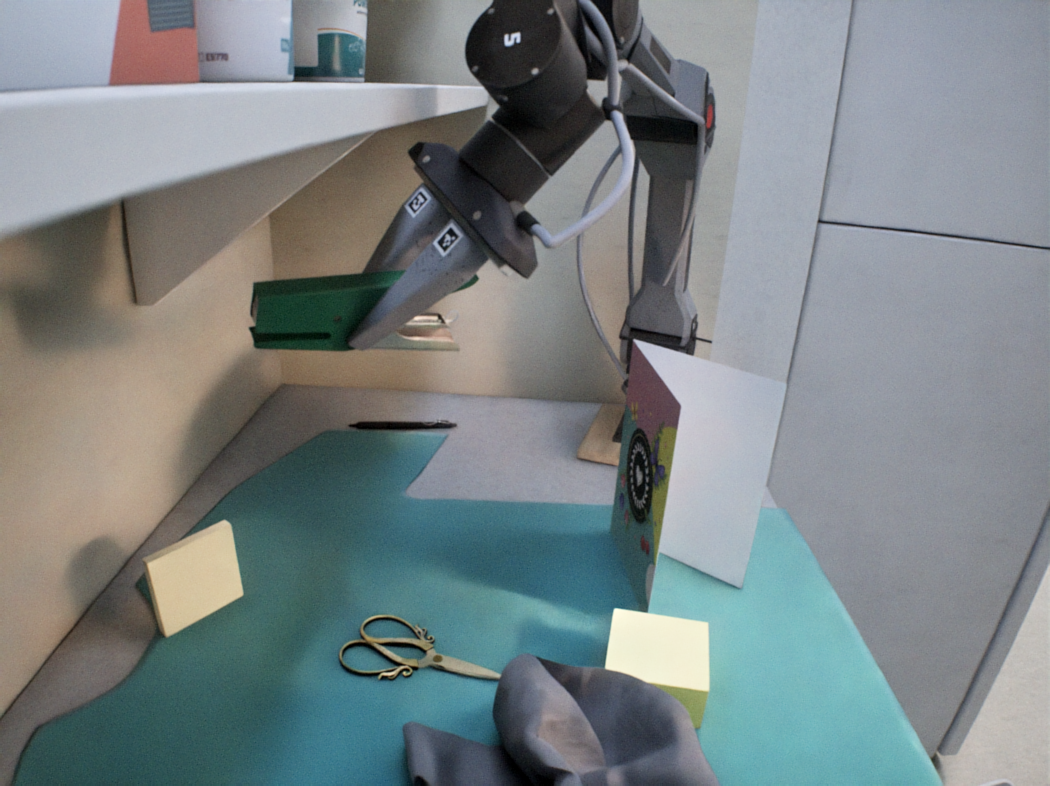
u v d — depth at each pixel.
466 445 0.900
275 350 1.019
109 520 0.616
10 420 0.478
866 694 0.539
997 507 1.192
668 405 0.554
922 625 1.305
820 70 0.856
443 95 0.528
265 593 0.617
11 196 0.103
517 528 0.736
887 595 1.275
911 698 1.387
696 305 0.989
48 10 0.216
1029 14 0.867
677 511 0.683
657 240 0.795
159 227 0.607
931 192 0.978
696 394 0.634
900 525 1.211
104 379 0.599
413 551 0.690
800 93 0.869
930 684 1.370
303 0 0.596
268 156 0.210
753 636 0.602
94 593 0.593
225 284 0.835
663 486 0.565
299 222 0.957
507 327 1.011
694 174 0.742
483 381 1.046
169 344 0.712
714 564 0.673
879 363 1.089
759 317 0.993
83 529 0.576
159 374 0.695
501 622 0.605
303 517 0.730
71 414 0.553
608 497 0.805
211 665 0.533
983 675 1.361
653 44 0.539
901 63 0.908
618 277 0.977
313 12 0.602
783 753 0.487
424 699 0.521
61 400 0.539
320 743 0.477
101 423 0.598
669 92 0.622
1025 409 1.113
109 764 0.439
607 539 0.727
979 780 1.445
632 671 0.507
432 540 0.708
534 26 0.371
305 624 0.585
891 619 1.299
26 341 0.491
